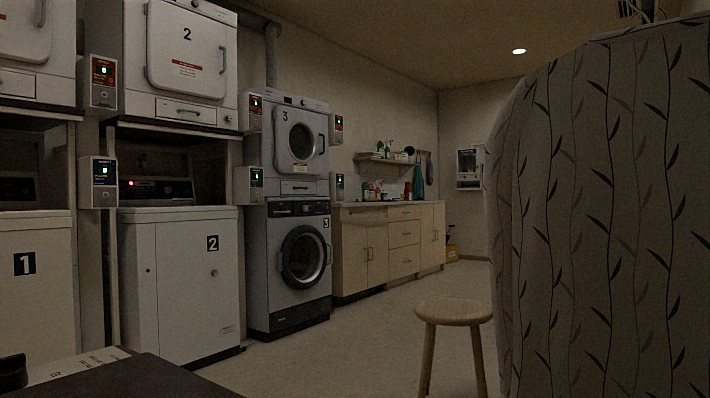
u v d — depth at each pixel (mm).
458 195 5696
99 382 357
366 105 4408
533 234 562
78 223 1762
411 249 4130
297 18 3417
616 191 498
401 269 3964
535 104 571
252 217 2521
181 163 2664
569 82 541
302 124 2693
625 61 495
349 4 3184
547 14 3378
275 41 3062
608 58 507
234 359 2207
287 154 2555
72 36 1611
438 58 4476
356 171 4250
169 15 1920
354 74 4234
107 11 1897
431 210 4510
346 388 1850
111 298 1844
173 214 1950
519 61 4590
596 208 509
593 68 520
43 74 1531
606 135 506
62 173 2104
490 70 4920
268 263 2442
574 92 536
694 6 2412
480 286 3916
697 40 448
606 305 503
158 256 1889
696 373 444
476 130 5519
